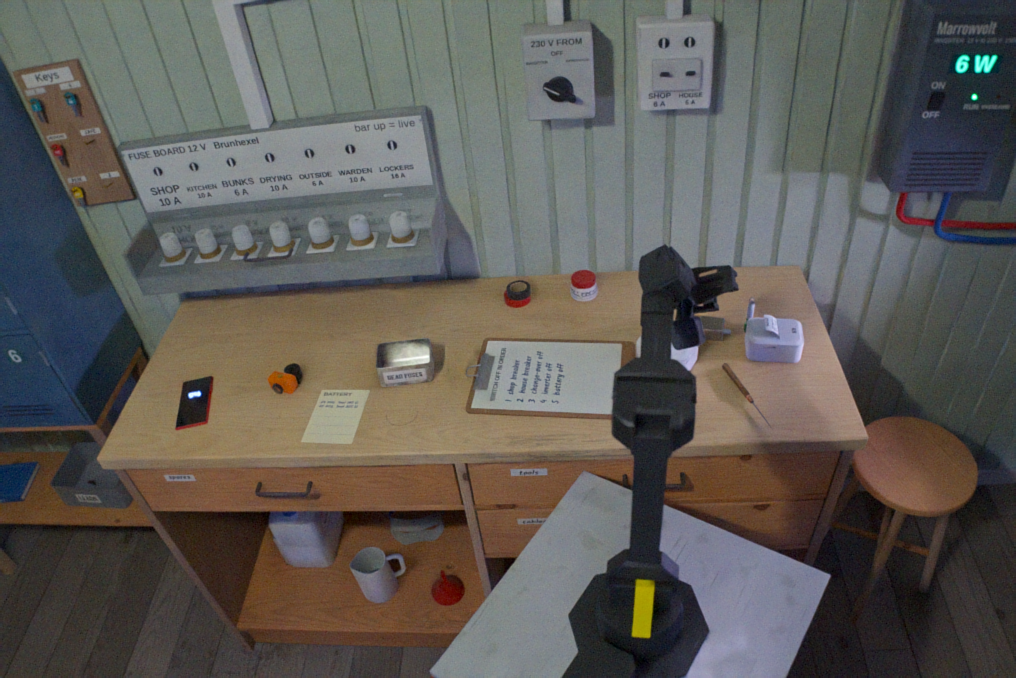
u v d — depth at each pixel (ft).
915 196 5.106
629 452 4.477
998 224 5.097
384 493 4.965
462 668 3.696
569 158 5.109
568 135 4.988
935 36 3.991
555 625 3.819
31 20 4.490
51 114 4.912
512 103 4.846
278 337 5.563
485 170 5.210
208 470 4.907
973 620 6.265
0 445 7.740
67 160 5.175
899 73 4.396
